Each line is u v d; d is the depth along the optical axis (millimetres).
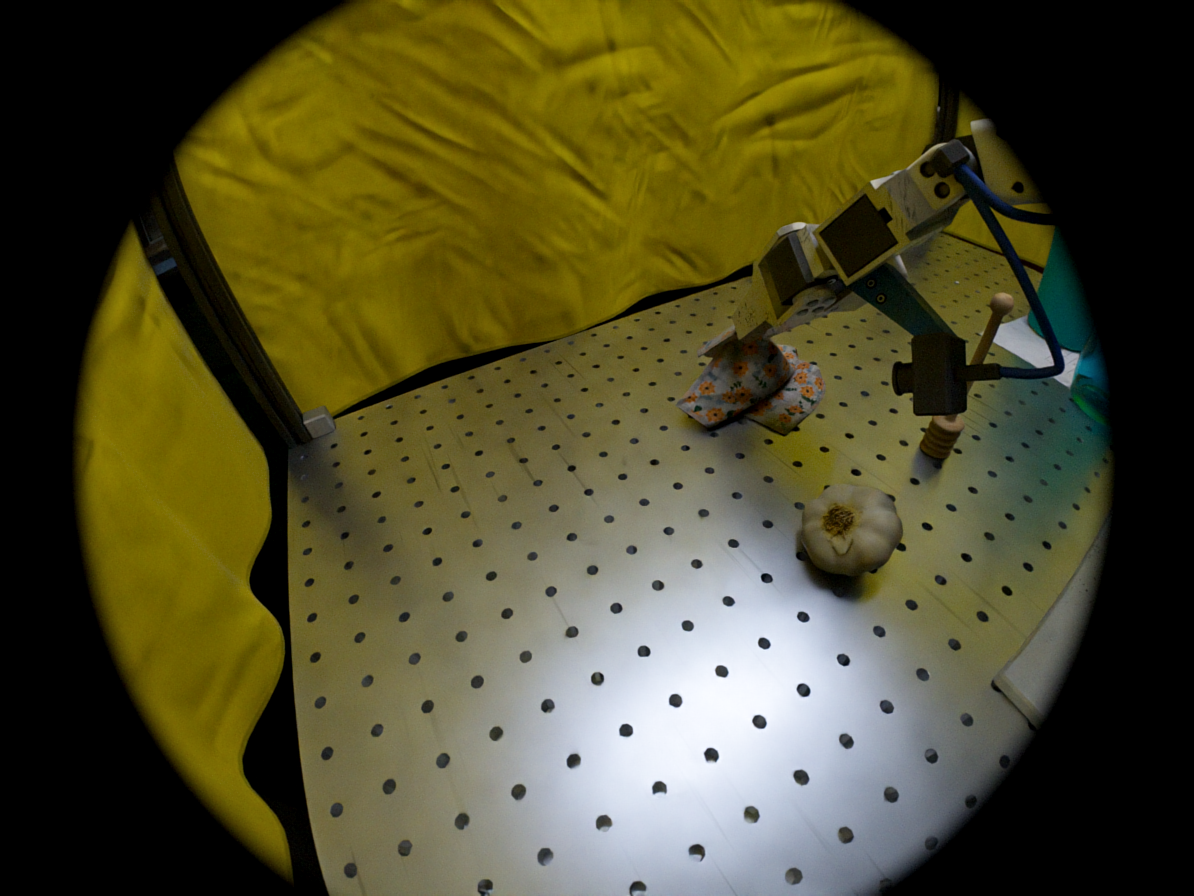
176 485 217
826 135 457
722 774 168
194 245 245
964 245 548
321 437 361
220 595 188
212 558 203
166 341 236
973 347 367
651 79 358
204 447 243
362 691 206
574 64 310
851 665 193
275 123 256
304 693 206
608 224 403
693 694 193
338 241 321
